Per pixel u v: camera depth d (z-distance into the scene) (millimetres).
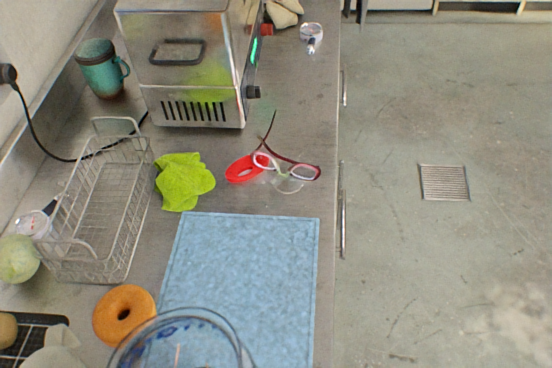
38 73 962
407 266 1746
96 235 827
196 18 773
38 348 696
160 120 964
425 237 1823
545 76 2396
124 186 897
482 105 2286
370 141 2177
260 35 1102
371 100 2363
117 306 701
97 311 689
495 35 2654
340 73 2520
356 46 2671
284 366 654
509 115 2229
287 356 663
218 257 776
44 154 957
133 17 785
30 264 735
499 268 1717
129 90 1089
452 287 1681
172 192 848
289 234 797
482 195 1936
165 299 733
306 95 1036
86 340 703
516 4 2767
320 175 883
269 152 931
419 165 2058
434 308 1634
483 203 1909
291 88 1055
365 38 2716
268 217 823
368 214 1911
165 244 805
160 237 815
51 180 919
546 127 2163
